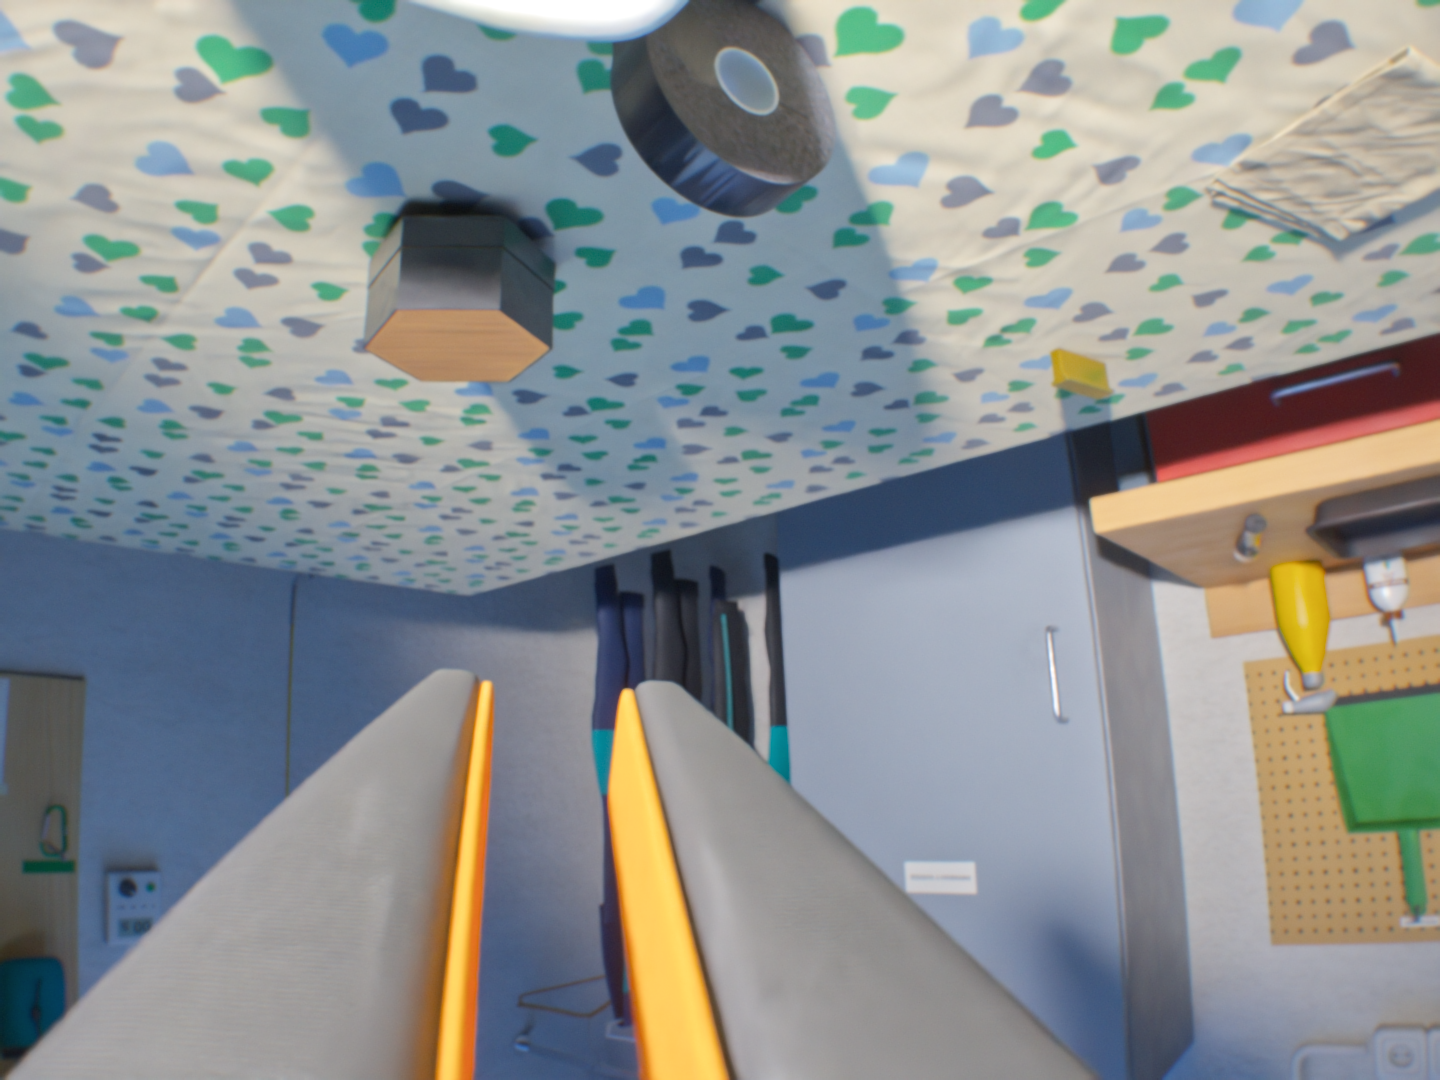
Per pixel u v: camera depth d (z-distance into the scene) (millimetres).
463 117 385
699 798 65
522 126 394
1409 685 1368
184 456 766
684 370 660
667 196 454
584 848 2547
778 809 64
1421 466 908
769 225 483
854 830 1607
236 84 348
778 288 550
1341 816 1406
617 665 1962
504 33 338
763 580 2342
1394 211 449
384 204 443
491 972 2238
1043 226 488
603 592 1974
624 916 70
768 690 2081
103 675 1691
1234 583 1574
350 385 651
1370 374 957
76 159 377
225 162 396
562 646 2630
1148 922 1380
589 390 686
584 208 460
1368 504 986
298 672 2020
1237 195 448
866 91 382
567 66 359
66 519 925
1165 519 1095
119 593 1745
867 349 637
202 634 1866
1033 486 1484
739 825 62
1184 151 419
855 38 350
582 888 2513
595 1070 2048
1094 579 1429
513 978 2282
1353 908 1366
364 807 57
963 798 1482
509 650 2487
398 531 1042
